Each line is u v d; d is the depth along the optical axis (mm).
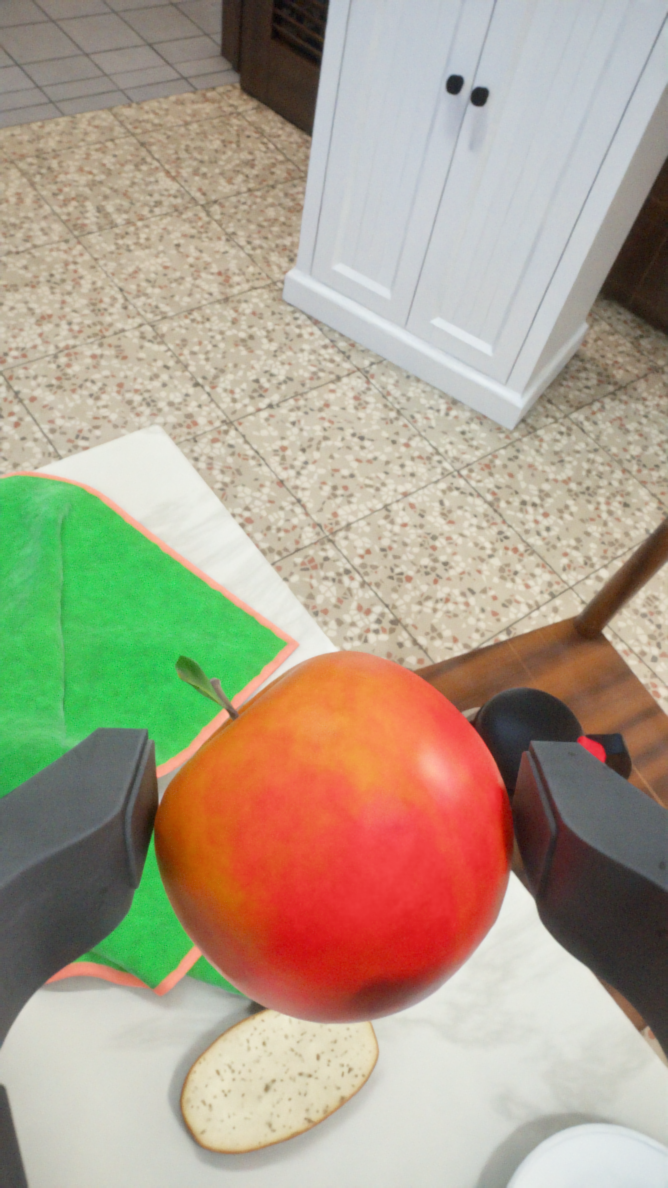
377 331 1769
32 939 111
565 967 434
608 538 1605
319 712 121
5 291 1745
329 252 1724
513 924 442
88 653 488
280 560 1462
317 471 1592
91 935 120
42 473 561
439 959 121
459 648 1413
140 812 126
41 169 2003
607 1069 410
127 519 550
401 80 1413
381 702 125
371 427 1681
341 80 1462
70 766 125
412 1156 378
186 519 561
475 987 422
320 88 1495
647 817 120
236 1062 376
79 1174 358
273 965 117
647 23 1153
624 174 1299
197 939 125
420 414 1723
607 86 1230
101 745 130
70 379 1631
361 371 1771
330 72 1464
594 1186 374
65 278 1796
